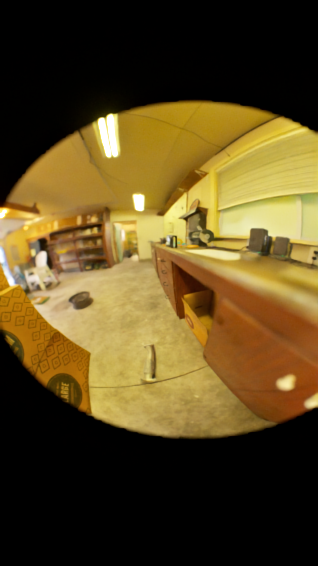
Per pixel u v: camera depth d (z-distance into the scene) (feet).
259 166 1.319
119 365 1.178
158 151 1.641
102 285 5.362
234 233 3.138
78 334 1.589
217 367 1.120
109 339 1.907
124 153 1.264
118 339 2.013
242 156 1.319
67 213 4.681
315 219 1.053
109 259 8.989
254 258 1.130
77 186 2.095
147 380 0.969
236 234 3.074
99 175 2.133
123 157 1.497
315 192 0.665
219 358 1.032
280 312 0.404
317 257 1.037
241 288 0.653
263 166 1.150
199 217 3.997
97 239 8.801
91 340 1.612
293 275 0.553
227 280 0.774
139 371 1.172
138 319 3.074
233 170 2.077
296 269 0.678
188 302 2.894
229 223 3.239
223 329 0.903
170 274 2.735
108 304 3.617
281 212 1.616
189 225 4.661
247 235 2.691
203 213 4.071
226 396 0.615
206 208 3.618
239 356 0.673
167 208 8.382
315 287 0.359
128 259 14.438
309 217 1.151
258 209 2.117
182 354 1.879
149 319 3.159
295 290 0.384
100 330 2.128
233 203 2.617
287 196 1.293
